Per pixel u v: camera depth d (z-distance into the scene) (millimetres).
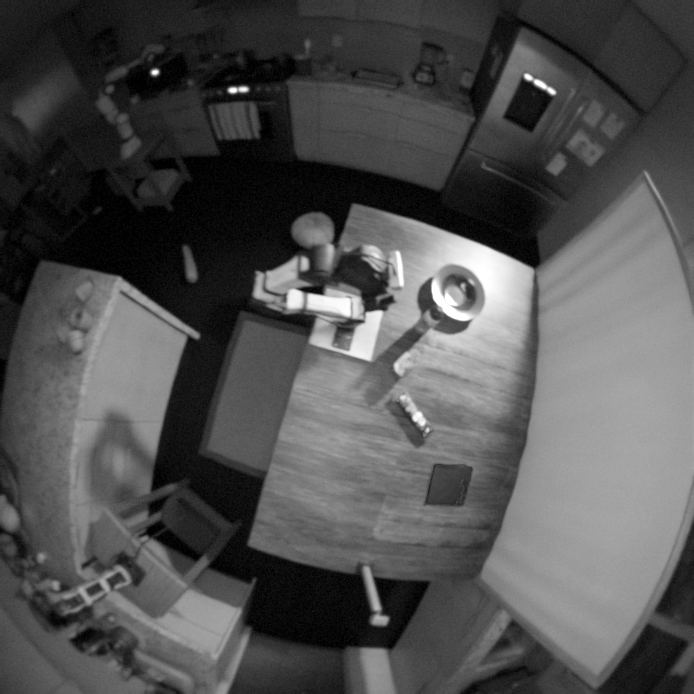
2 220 2084
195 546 1229
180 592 659
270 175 2153
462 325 1031
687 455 169
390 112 1460
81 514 743
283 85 1321
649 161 512
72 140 1585
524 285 1088
